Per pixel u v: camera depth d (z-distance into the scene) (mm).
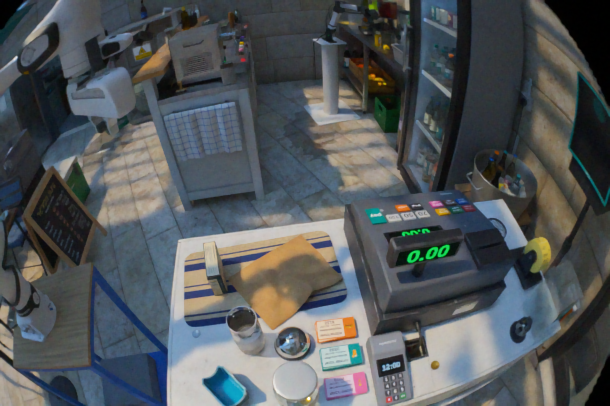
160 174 2661
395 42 2372
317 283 805
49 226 1600
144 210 2373
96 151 3161
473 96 1252
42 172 2359
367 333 731
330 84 2799
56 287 862
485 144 1480
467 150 1512
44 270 1909
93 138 3420
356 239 788
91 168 2926
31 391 1298
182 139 1808
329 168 2504
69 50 310
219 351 730
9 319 1564
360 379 644
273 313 777
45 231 1552
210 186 2203
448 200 787
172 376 686
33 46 251
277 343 700
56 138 3750
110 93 367
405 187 2306
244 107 1768
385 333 678
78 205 1953
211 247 822
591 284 791
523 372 1231
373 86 2913
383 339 662
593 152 460
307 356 708
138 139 3160
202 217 2261
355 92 3427
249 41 2623
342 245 912
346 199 2263
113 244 2164
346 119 2977
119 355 1581
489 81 1172
